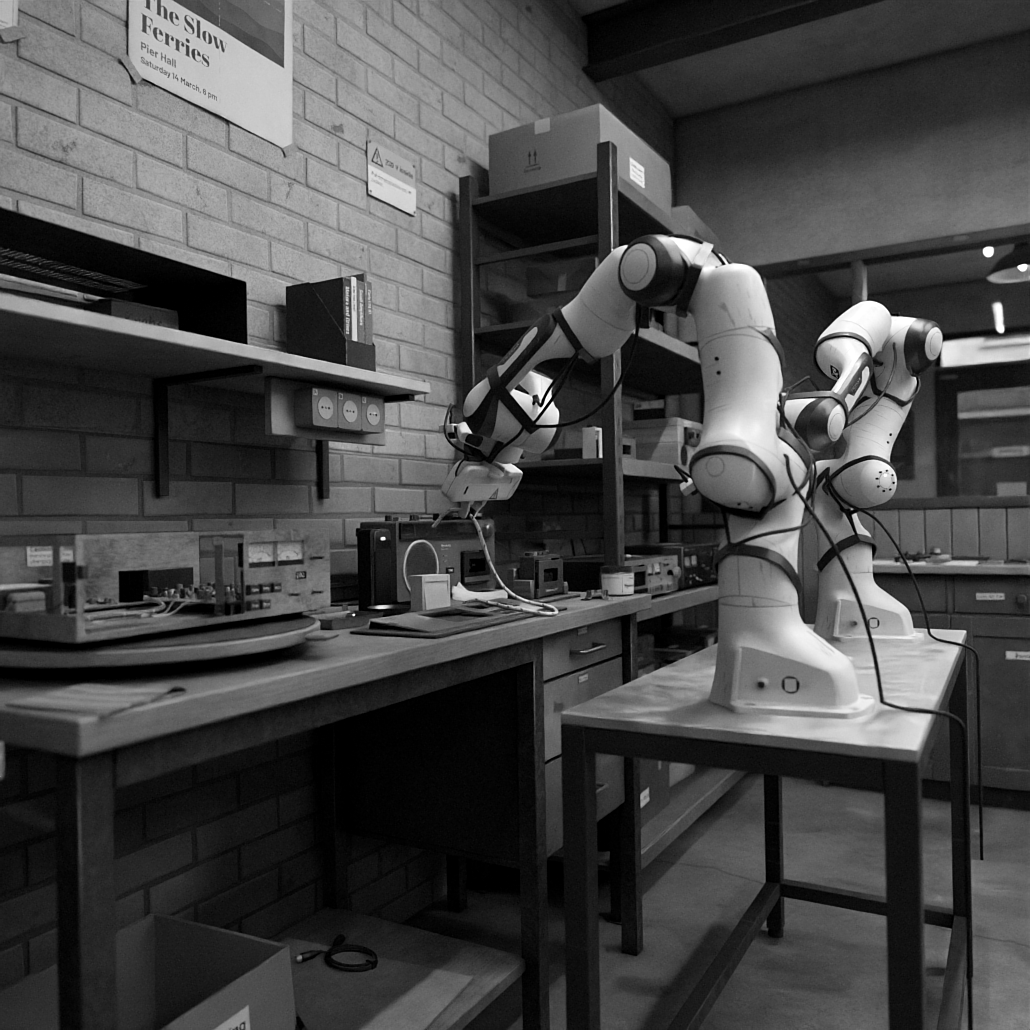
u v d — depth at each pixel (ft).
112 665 3.426
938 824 9.726
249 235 6.189
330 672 3.811
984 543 11.696
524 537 7.987
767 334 4.137
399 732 6.260
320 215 6.819
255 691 3.442
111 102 5.275
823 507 6.425
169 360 4.869
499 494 5.908
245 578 4.058
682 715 3.946
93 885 2.944
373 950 5.757
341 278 6.098
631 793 6.937
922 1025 3.320
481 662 5.030
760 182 13.132
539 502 9.778
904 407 6.389
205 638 3.710
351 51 7.165
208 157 5.885
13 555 4.094
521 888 5.622
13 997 4.105
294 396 5.603
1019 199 11.478
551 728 5.915
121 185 5.328
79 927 2.905
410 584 6.648
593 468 8.277
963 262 22.022
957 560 11.382
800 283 21.384
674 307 4.425
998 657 10.129
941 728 10.407
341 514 6.978
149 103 5.499
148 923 4.798
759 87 12.822
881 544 12.323
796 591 4.149
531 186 7.897
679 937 7.221
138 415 5.401
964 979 5.701
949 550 11.902
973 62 11.735
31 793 4.782
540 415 5.085
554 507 10.088
